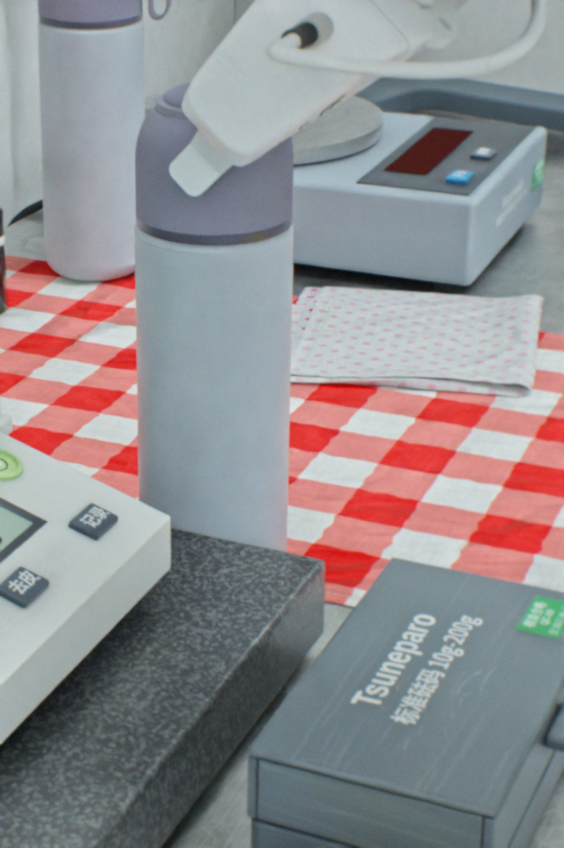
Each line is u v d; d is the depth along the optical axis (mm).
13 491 764
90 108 1216
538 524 932
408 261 1244
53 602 706
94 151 1227
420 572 778
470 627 736
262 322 809
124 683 723
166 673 729
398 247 1243
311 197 1257
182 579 799
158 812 678
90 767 672
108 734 691
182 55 1725
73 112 1219
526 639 727
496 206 1263
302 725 674
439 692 693
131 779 664
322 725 674
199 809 721
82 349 1165
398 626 738
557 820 710
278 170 789
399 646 723
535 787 685
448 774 645
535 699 687
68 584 719
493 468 992
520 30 1734
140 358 836
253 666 748
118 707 708
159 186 790
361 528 931
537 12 716
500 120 1618
